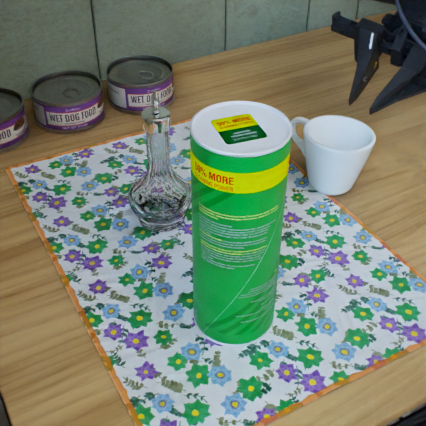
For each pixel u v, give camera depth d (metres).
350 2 1.012
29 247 0.573
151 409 0.440
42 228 0.593
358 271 0.550
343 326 0.501
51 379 0.460
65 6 0.787
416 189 0.646
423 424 0.473
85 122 0.726
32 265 0.554
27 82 0.819
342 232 0.591
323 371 0.465
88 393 0.451
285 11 0.958
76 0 0.789
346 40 0.938
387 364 0.473
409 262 0.561
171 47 0.895
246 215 0.401
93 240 0.580
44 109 0.712
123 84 0.739
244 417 0.436
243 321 0.465
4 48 0.779
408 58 0.643
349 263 0.558
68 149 0.701
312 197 0.632
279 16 0.958
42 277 0.543
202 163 0.388
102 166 0.674
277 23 0.964
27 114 0.761
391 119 0.757
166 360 0.473
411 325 0.502
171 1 0.855
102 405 0.443
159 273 0.546
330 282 0.539
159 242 0.577
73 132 0.726
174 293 0.528
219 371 0.466
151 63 0.792
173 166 0.675
